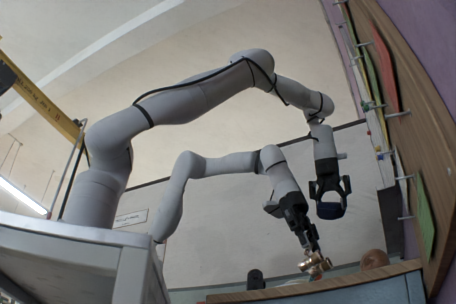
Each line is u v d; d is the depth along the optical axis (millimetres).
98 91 3587
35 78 3437
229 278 1868
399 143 553
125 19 2883
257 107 3675
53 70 3352
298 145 2225
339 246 1660
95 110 3820
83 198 528
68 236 295
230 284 1840
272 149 996
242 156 1062
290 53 3102
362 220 1680
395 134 578
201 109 724
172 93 691
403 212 987
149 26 2627
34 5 2706
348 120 3727
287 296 695
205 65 3277
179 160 1163
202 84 718
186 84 697
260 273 813
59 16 2827
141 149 4336
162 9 2580
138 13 2834
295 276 1682
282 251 1813
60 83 3122
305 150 2169
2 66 2290
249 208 2111
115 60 2905
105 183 561
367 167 1856
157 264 344
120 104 3733
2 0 2616
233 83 761
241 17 2839
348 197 1807
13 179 5166
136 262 285
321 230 1772
